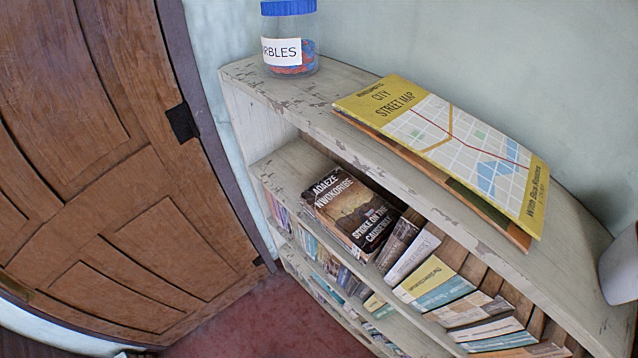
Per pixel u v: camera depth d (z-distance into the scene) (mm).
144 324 635
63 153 241
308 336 982
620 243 78
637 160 75
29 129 161
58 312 285
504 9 149
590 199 152
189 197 539
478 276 203
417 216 262
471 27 194
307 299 1121
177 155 452
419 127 222
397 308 345
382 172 203
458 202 175
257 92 305
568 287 105
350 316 746
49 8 96
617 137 97
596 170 135
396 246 305
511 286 185
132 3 211
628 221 96
